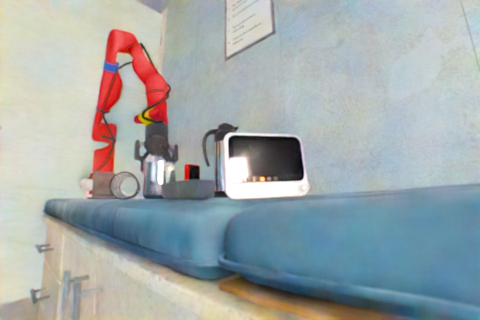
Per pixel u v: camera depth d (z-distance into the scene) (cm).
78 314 37.6
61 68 129.7
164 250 24.5
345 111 80.8
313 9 93.9
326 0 90.2
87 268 48.5
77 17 139.4
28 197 110.4
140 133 163.8
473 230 9.2
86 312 46.4
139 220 29.7
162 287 24.0
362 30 79.4
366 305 12.0
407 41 69.2
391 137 69.9
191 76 148.6
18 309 101.8
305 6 96.8
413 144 65.5
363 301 11.9
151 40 179.9
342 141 80.3
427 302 9.3
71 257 59.9
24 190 109.7
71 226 65.7
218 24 136.7
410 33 68.7
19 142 110.8
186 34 160.8
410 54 68.3
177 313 24.2
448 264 9.3
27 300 104.3
